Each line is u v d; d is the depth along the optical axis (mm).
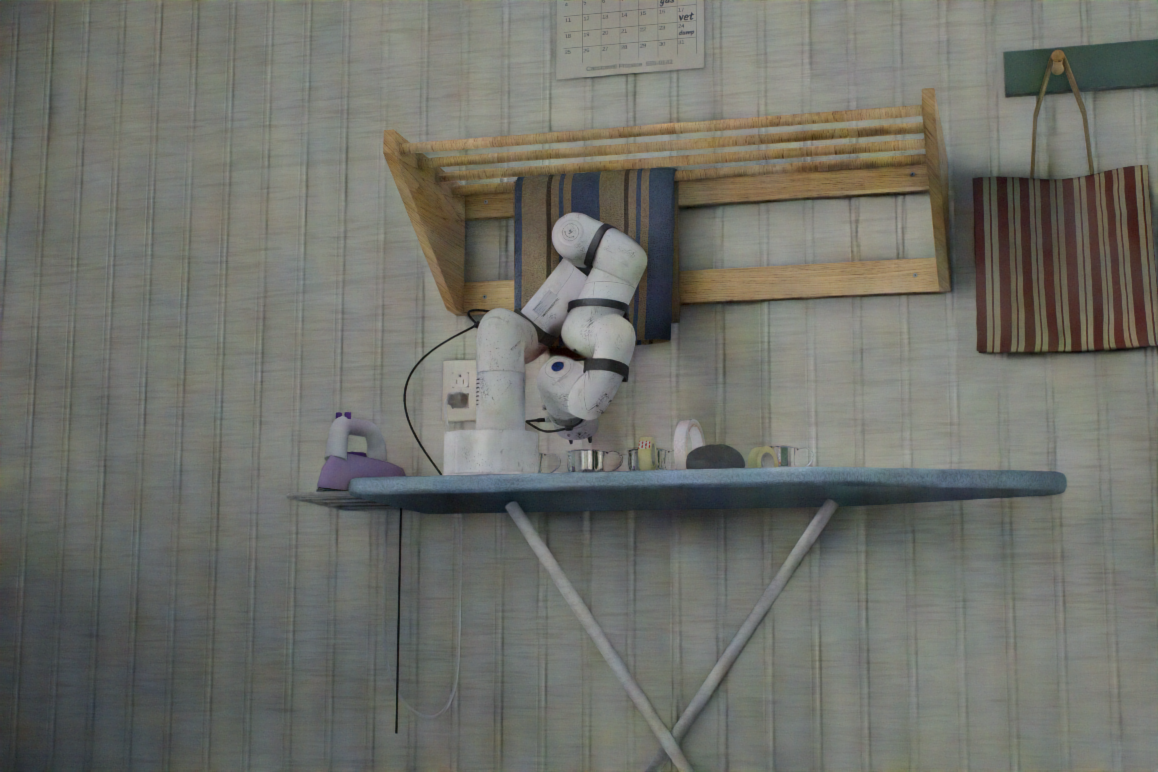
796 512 3008
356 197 3309
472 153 3262
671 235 3025
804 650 2969
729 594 3016
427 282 3246
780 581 2787
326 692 3177
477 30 3297
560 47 3241
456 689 3115
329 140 3341
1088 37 3002
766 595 2790
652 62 3191
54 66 3523
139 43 3480
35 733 3313
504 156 2941
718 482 2624
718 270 3087
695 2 3187
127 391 3371
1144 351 2901
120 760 3260
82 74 3503
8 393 3437
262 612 3232
